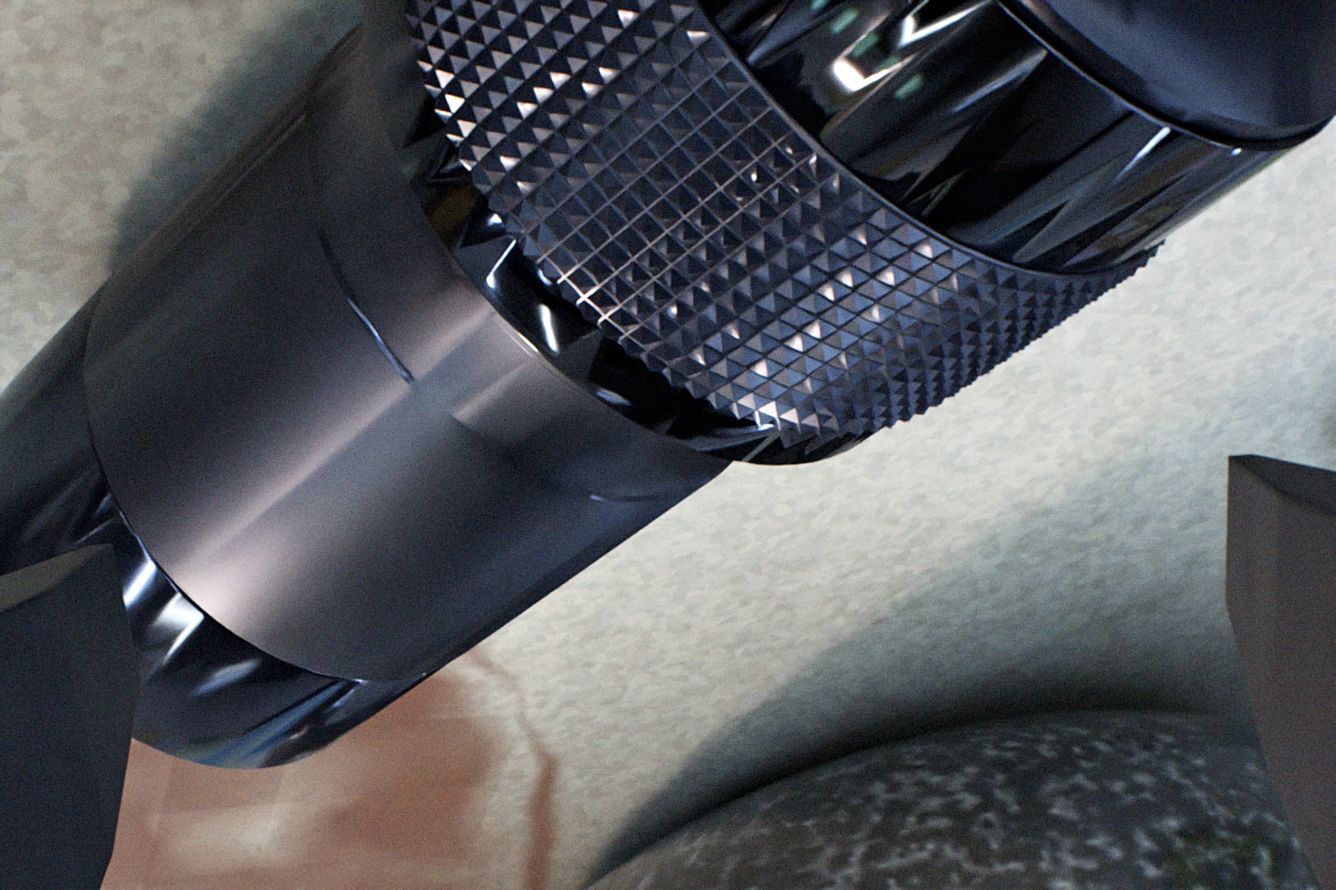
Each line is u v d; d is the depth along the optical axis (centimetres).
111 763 16.9
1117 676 42.3
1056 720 40.2
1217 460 37.2
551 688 38.9
